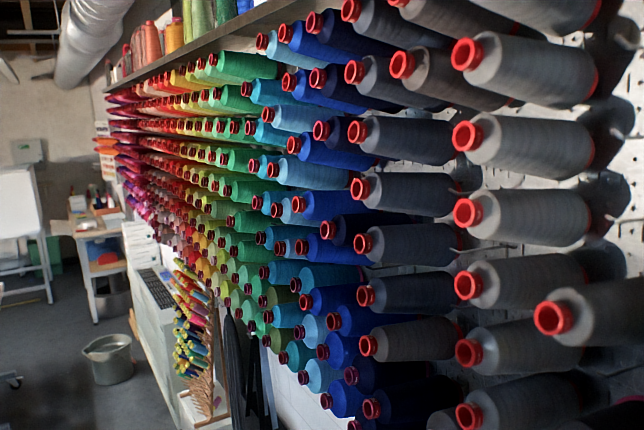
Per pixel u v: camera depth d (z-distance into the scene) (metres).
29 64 6.012
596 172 0.566
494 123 0.490
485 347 0.540
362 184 0.679
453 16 0.566
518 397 0.573
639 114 0.515
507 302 0.530
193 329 2.114
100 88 5.319
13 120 6.026
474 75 0.488
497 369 0.539
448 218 0.795
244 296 1.498
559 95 0.518
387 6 0.639
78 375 3.725
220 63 1.168
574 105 0.536
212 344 2.114
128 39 3.306
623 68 0.522
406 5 0.556
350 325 0.817
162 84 1.788
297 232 1.092
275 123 0.935
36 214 4.972
